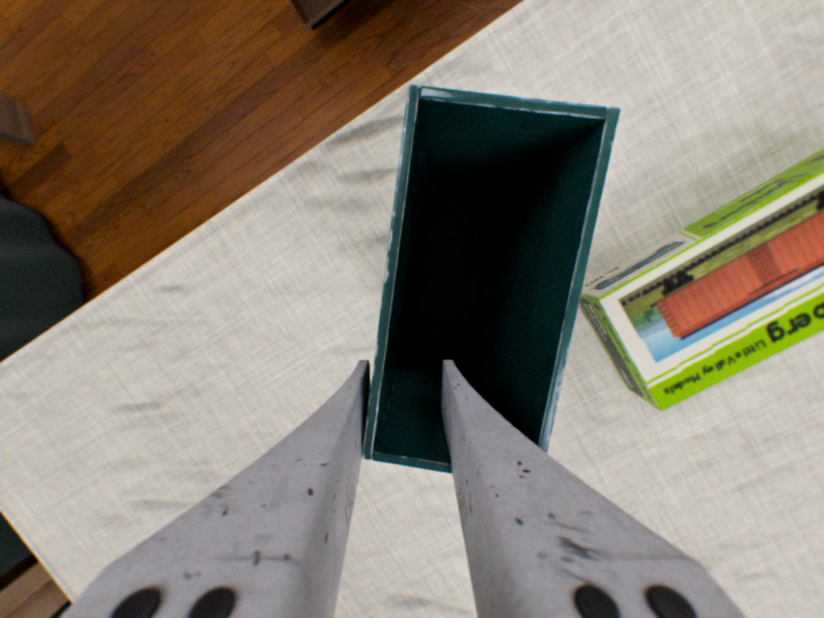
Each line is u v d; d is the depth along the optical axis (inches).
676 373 8.49
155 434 11.44
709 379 8.46
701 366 8.43
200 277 10.58
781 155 9.08
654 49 8.93
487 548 2.09
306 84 42.11
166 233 45.89
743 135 9.07
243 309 10.63
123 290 10.80
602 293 8.40
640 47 8.94
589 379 10.24
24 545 28.54
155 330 10.92
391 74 41.32
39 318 40.22
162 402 11.26
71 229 46.66
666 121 9.14
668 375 8.51
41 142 45.26
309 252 10.25
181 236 45.81
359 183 9.88
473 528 2.52
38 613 30.47
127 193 45.47
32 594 30.76
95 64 43.42
